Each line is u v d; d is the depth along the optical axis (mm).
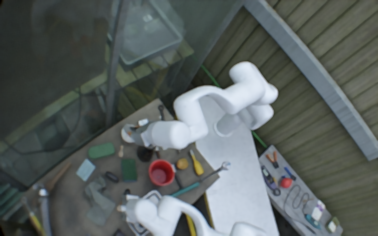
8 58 315
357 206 1796
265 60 1647
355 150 1579
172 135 640
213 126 1451
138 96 1552
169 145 660
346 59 1321
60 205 724
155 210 649
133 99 1523
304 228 1640
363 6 1105
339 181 1782
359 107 1408
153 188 1003
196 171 1132
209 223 1800
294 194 1724
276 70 1636
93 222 781
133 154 1016
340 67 1367
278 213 2164
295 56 1421
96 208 778
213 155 1378
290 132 1838
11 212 710
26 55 371
